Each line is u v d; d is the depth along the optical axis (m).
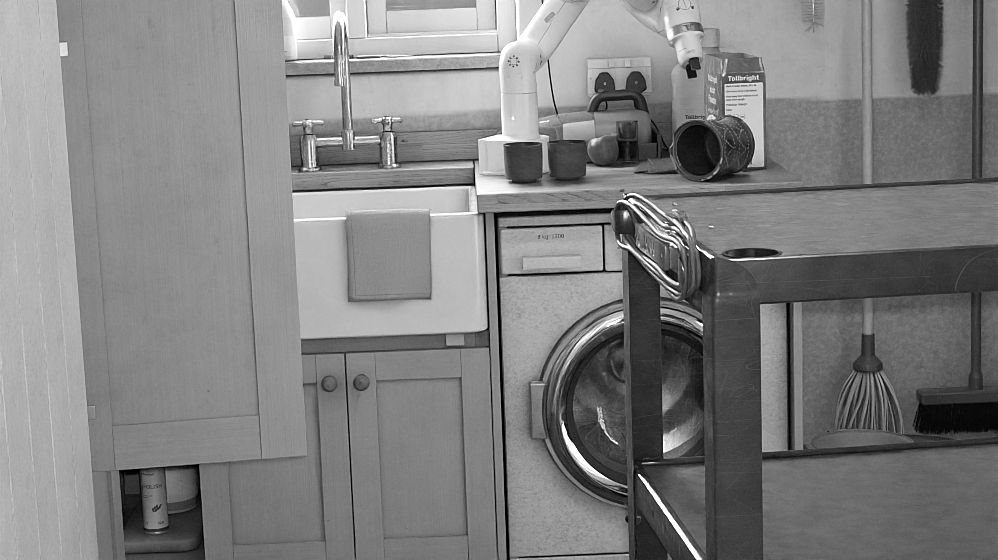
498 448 3.969
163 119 3.027
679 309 3.928
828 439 4.283
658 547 2.741
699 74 4.278
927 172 4.472
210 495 3.975
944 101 4.444
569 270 3.941
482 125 4.433
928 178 4.475
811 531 2.389
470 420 3.957
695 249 2.178
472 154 4.425
